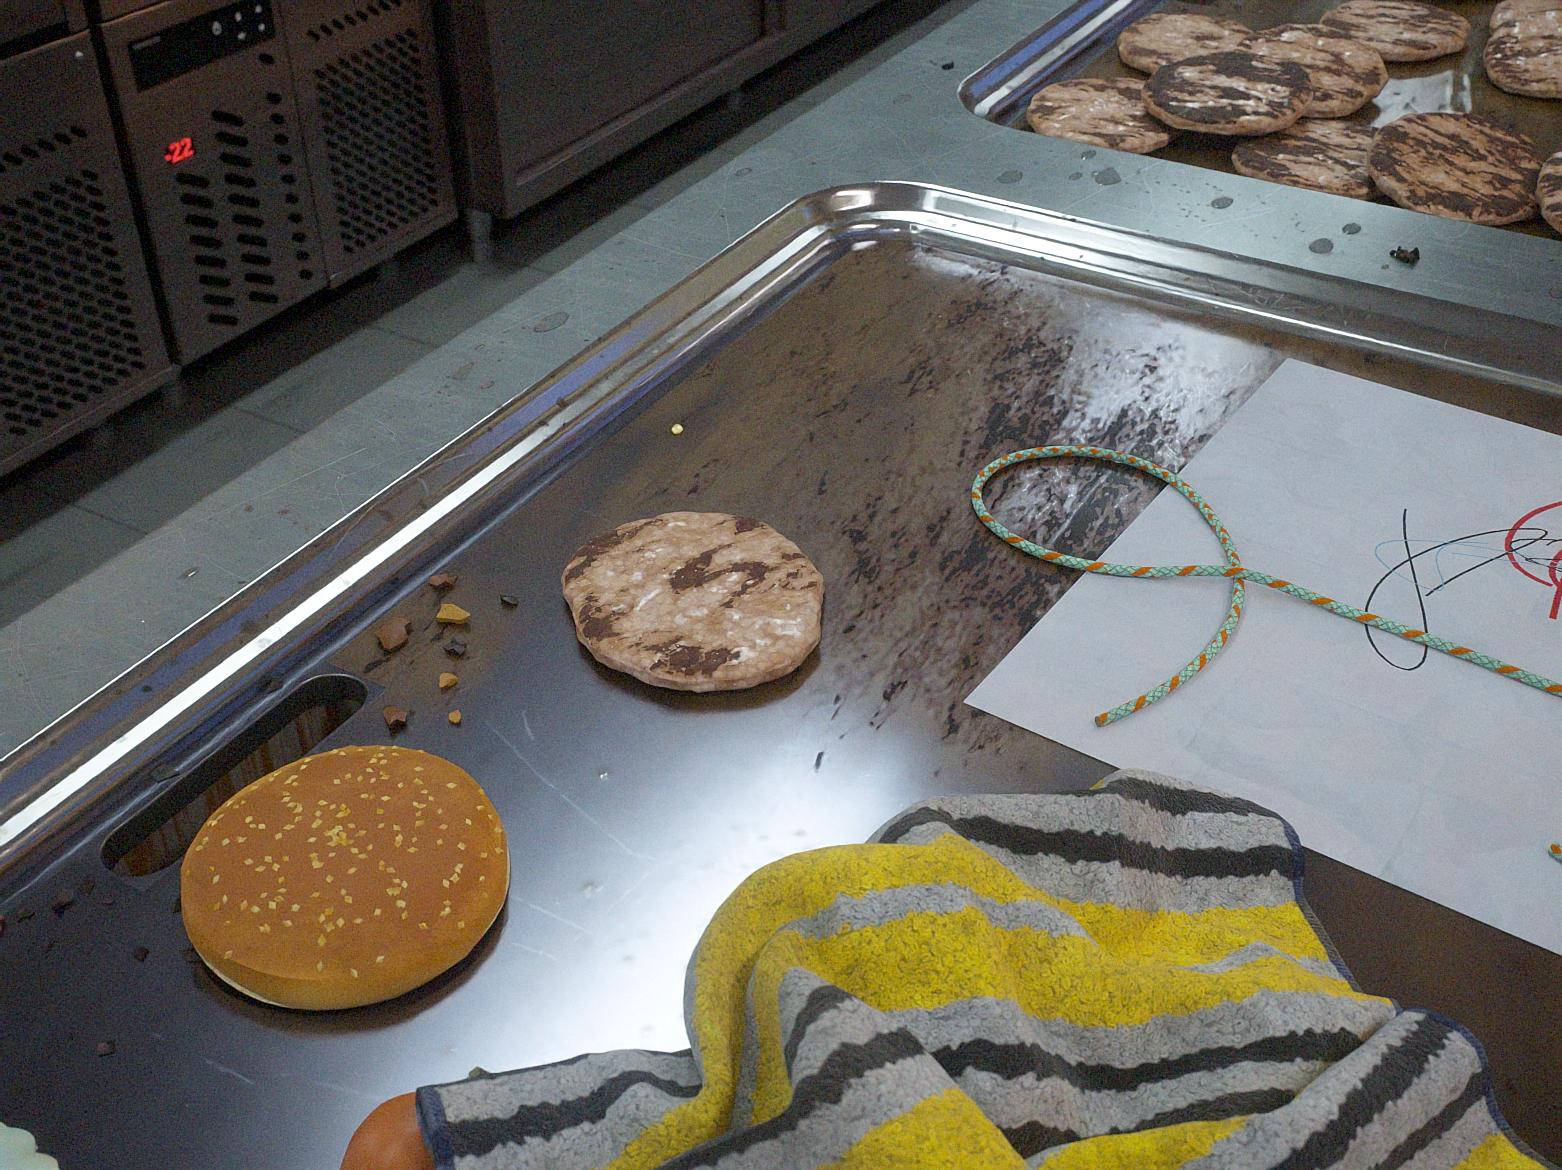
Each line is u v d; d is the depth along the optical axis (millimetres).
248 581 670
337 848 551
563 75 2863
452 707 647
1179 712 642
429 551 723
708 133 3413
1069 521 745
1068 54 1200
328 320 2775
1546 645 673
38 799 590
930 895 491
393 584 708
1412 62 1208
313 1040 521
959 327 890
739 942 495
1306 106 1075
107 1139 493
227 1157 488
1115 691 652
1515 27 1200
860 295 921
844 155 1013
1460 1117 477
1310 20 1283
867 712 643
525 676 661
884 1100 424
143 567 678
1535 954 547
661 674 646
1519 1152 480
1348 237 919
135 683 625
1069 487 768
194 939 538
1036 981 494
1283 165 1029
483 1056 516
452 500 740
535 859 582
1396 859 580
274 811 565
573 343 826
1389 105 1142
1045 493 763
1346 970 536
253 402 2563
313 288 2585
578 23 2856
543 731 635
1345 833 590
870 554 726
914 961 484
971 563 720
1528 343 841
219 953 529
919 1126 423
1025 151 1017
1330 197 961
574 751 626
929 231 968
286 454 746
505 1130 456
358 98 2602
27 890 572
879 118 1060
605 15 2914
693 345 865
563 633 683
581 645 677
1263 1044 489
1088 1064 491
